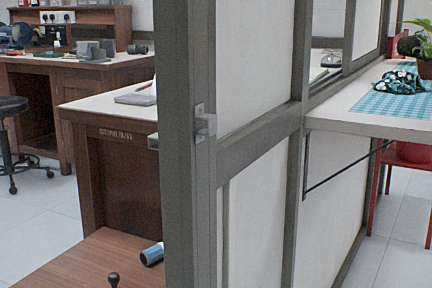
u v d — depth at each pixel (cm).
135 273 97.4
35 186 294.0
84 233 130.0
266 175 96.7
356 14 146.3
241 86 79.1
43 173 316.0
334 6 255.2
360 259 209.5
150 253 99.4
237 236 87.5
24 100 286.5
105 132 114.9
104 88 270.8
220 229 80.2
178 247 69.6
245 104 81.7
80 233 234.9
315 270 152.9
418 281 192.0
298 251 129.3
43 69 293.3
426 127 95.9
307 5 96.4
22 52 329.1
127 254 104.7
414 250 216.0
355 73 151.0
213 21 62.0
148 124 103.7
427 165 210.3
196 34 58.6
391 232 233.4
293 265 117.2
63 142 302.8
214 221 71.6
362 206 225.8
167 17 59.1
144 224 122.5
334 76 150.2
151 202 119.0
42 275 96.5
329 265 173.4
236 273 89.9
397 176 305.9
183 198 64.8
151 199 118.7
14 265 206.0
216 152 68.7
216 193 70.7
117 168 121.6
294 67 101.0
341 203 175.5
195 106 60.7
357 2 145.2
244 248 91.7
